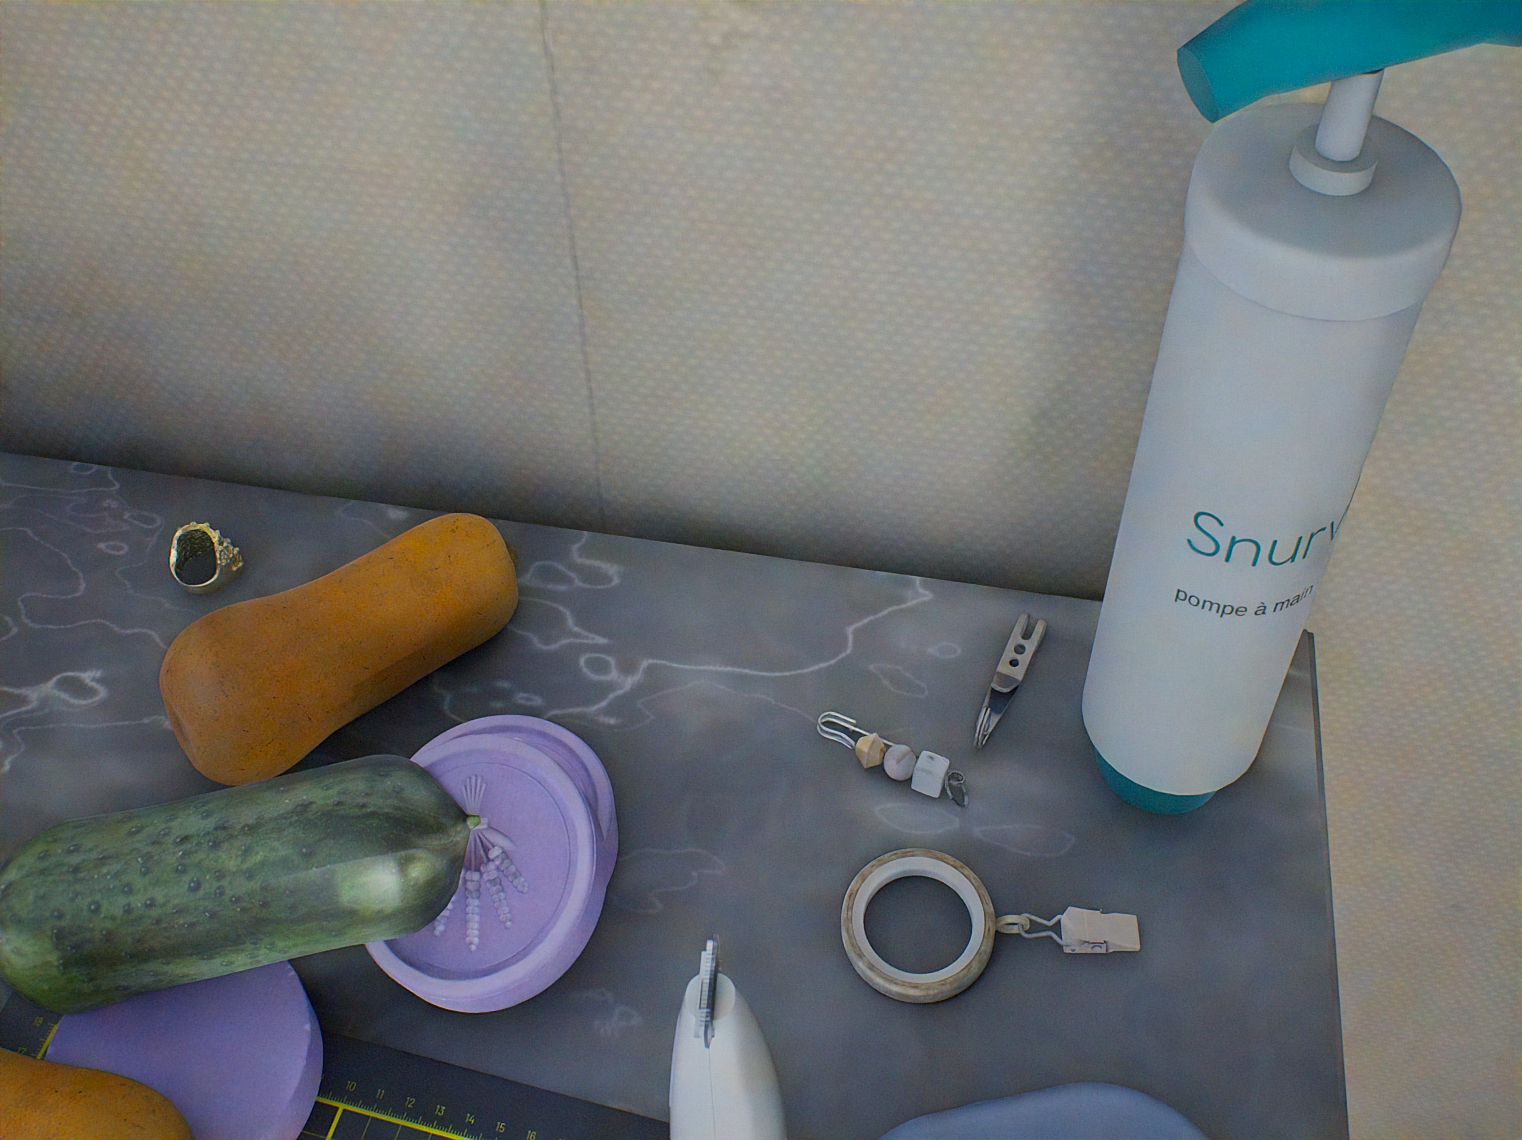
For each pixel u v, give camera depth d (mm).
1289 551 433
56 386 655
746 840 535
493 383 606
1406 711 642
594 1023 493
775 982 501
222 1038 467
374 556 554
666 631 593
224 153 550
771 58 484
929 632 592
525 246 555
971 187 503
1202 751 499
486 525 570
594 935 513
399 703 573
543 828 487
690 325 567
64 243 595
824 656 585
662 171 521
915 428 582
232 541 626
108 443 675
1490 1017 794
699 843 534
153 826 444
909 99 485
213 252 584
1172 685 480
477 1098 475
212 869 434
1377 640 616
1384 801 687
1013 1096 450
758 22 476
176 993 476
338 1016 496
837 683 577
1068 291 525
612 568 614
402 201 551
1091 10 454
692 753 558
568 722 567
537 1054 487
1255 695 482
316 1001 499
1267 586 442
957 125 488
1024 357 549
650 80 497
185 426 657
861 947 501
